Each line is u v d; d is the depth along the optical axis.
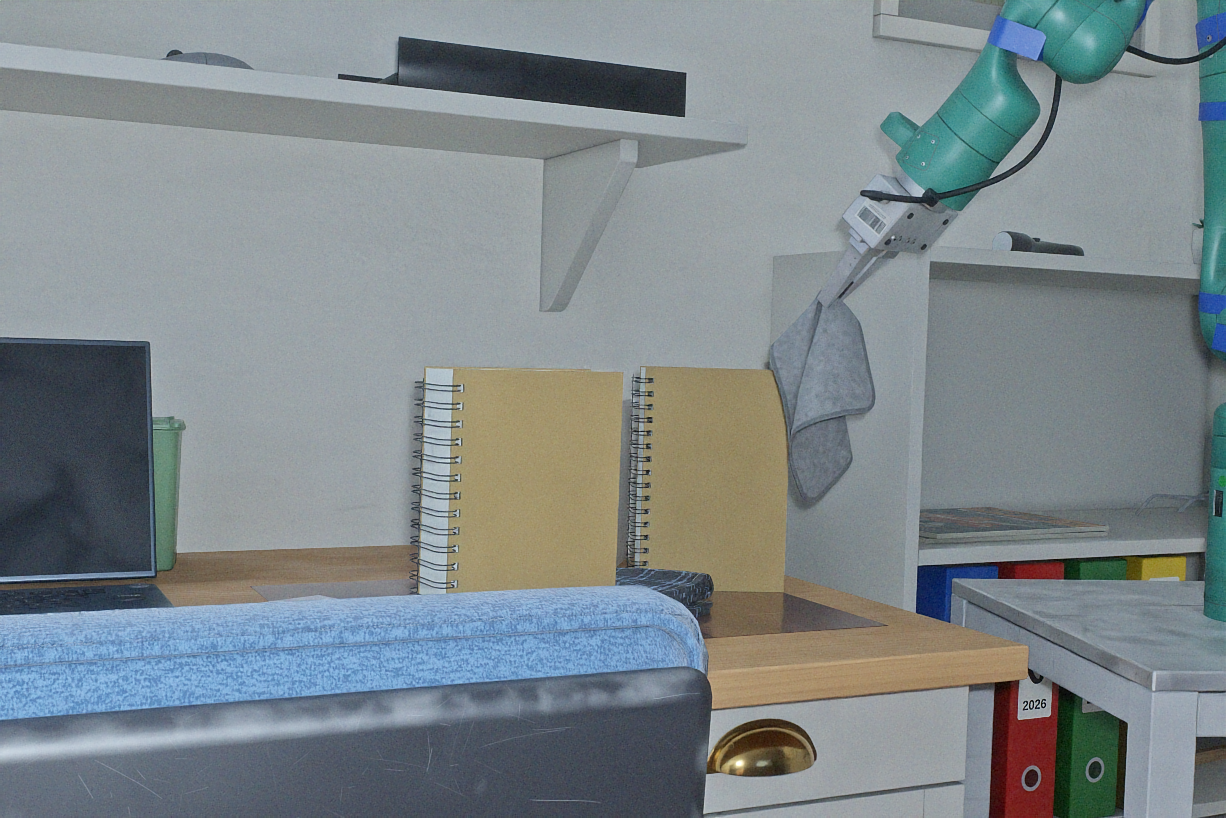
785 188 1.864
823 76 1.880
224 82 1.297
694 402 1.384
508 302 1.705
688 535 1.390
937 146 1.199
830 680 1.096
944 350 1.965
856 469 1.677
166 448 1.396
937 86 1.961
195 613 0.412
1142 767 1.115
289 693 0.410
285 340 1.593
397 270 1.644
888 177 1.226
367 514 1.644
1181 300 2.153
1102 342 2.089
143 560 1.262
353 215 1.618
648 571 1.288
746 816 1.141
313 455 1.613
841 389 1.279
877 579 1.638
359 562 1.511
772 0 1.840
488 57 1.420
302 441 1.607
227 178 1.556
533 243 1.715
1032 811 1.697
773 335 1.844
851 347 1.295
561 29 1.716
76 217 1.492
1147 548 1.751
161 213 1.528
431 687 0.413
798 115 1.867
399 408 1.654
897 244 1.247
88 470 1.262
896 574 1.606
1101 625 1.286
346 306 1.620
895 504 1.609
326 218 1.605
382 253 1.635
